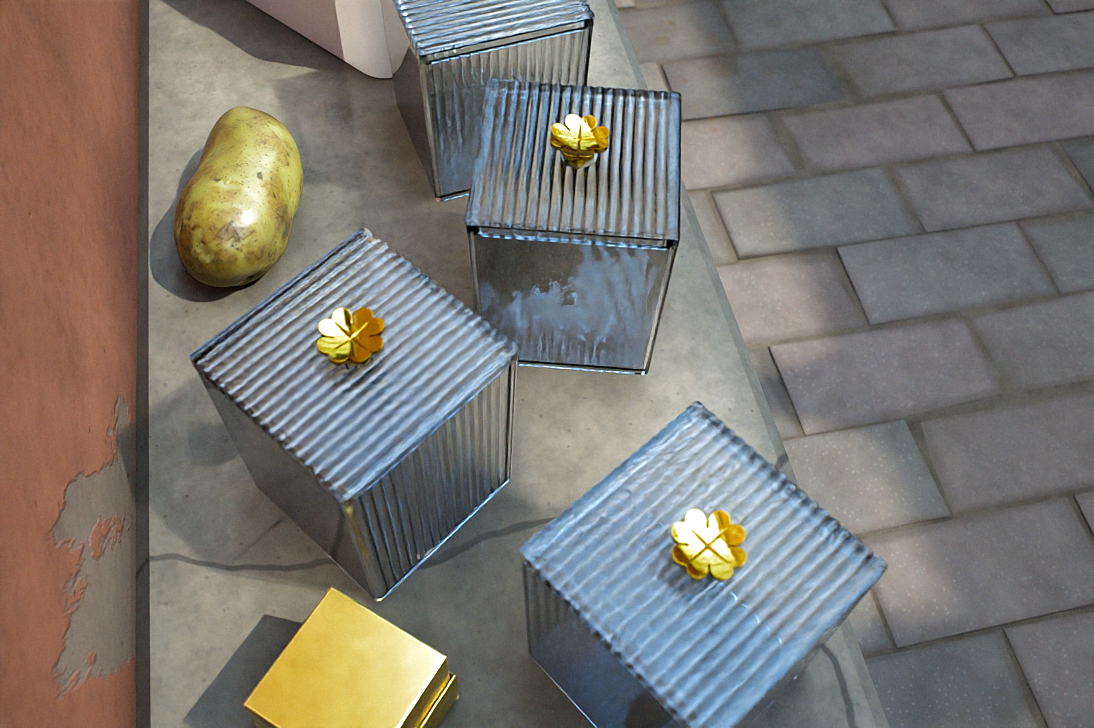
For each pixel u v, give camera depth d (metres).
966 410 0.997
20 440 0.337
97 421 0.423
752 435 0.475
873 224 1.118
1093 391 1.011
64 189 0.429
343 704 0.357
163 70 0.601
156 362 0.491
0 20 0.382
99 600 0.389
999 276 1.083
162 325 0.503
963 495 0.943
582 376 0.491
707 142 1.182
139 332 0.508
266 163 0.501
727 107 1.213
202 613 0.425
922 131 1.199
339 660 0.365
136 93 0.596
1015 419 0.989
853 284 1.075
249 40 0.617
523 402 0.483
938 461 0.964
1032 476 0.955
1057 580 0.898
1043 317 1.056
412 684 0.361
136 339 0.508
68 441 0.384
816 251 1.101
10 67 0.385
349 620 0.373
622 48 0.619
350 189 0.553
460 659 0.416
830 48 1.280
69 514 0.372
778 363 1.019
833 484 0.946
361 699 0.358
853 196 1.141
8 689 0.297
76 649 0.357
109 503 0.421
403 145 0.572
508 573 0.437
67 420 0.386
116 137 0.532
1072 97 1.235
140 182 0.561
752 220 1.119
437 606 0.428
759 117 1.209
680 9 1.309
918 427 0.985
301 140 0.572
